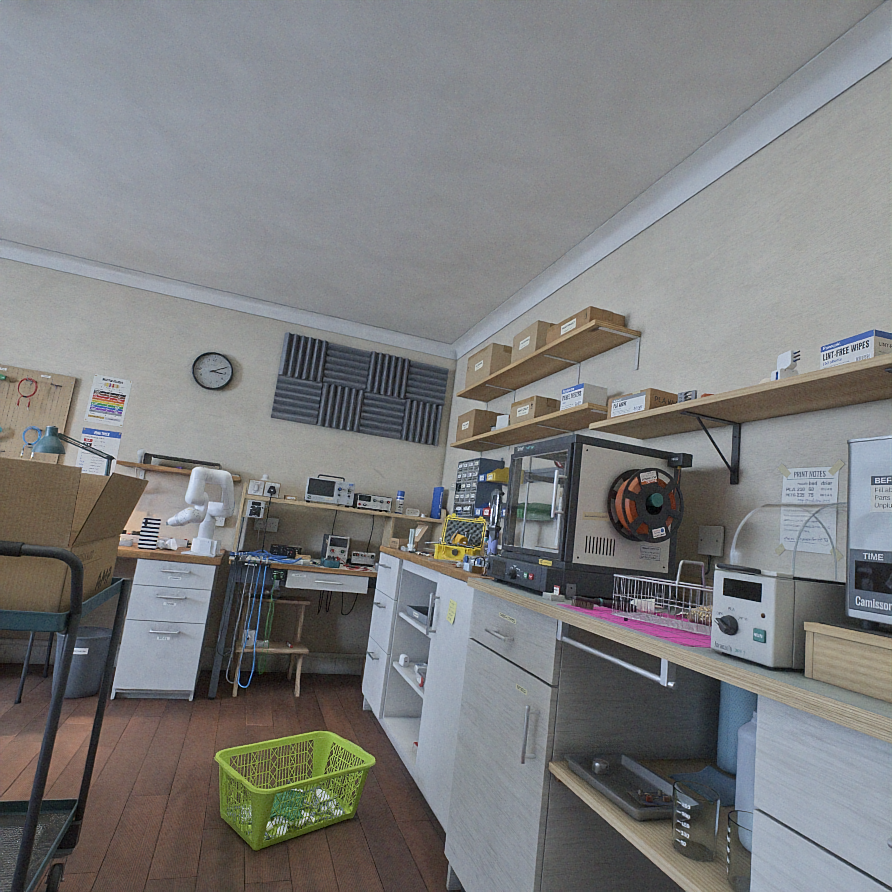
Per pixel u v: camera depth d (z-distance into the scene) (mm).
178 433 3604
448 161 2118
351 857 1759
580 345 2347
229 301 3770
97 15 1655
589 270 2626
